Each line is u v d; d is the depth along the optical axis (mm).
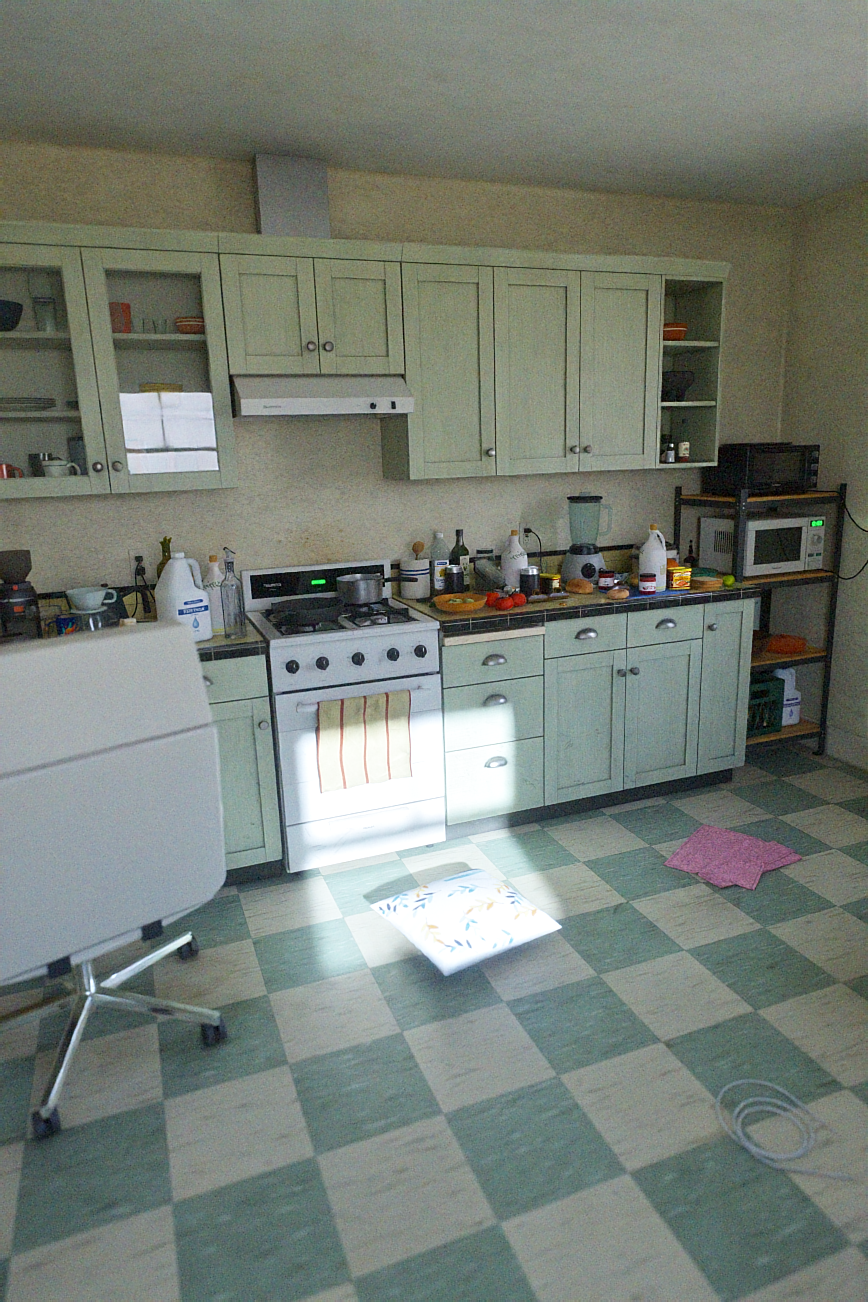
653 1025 2202
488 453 3173
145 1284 1557
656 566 3342
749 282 3849
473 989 2373
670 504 3957
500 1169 1779
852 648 3826
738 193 3571
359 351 2952
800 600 4086
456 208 3292
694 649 3421
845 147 3045
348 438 3336
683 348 3530
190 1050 2167
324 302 2865
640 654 3328
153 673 1719
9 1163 1836
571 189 3428
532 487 3677
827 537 3885
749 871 2938
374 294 2928
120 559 3125
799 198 3677
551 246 3467
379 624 2941
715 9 2036
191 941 2538
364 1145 1852
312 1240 1633
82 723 1644
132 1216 1698
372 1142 1859
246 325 2798
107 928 1930
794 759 3985
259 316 2807
